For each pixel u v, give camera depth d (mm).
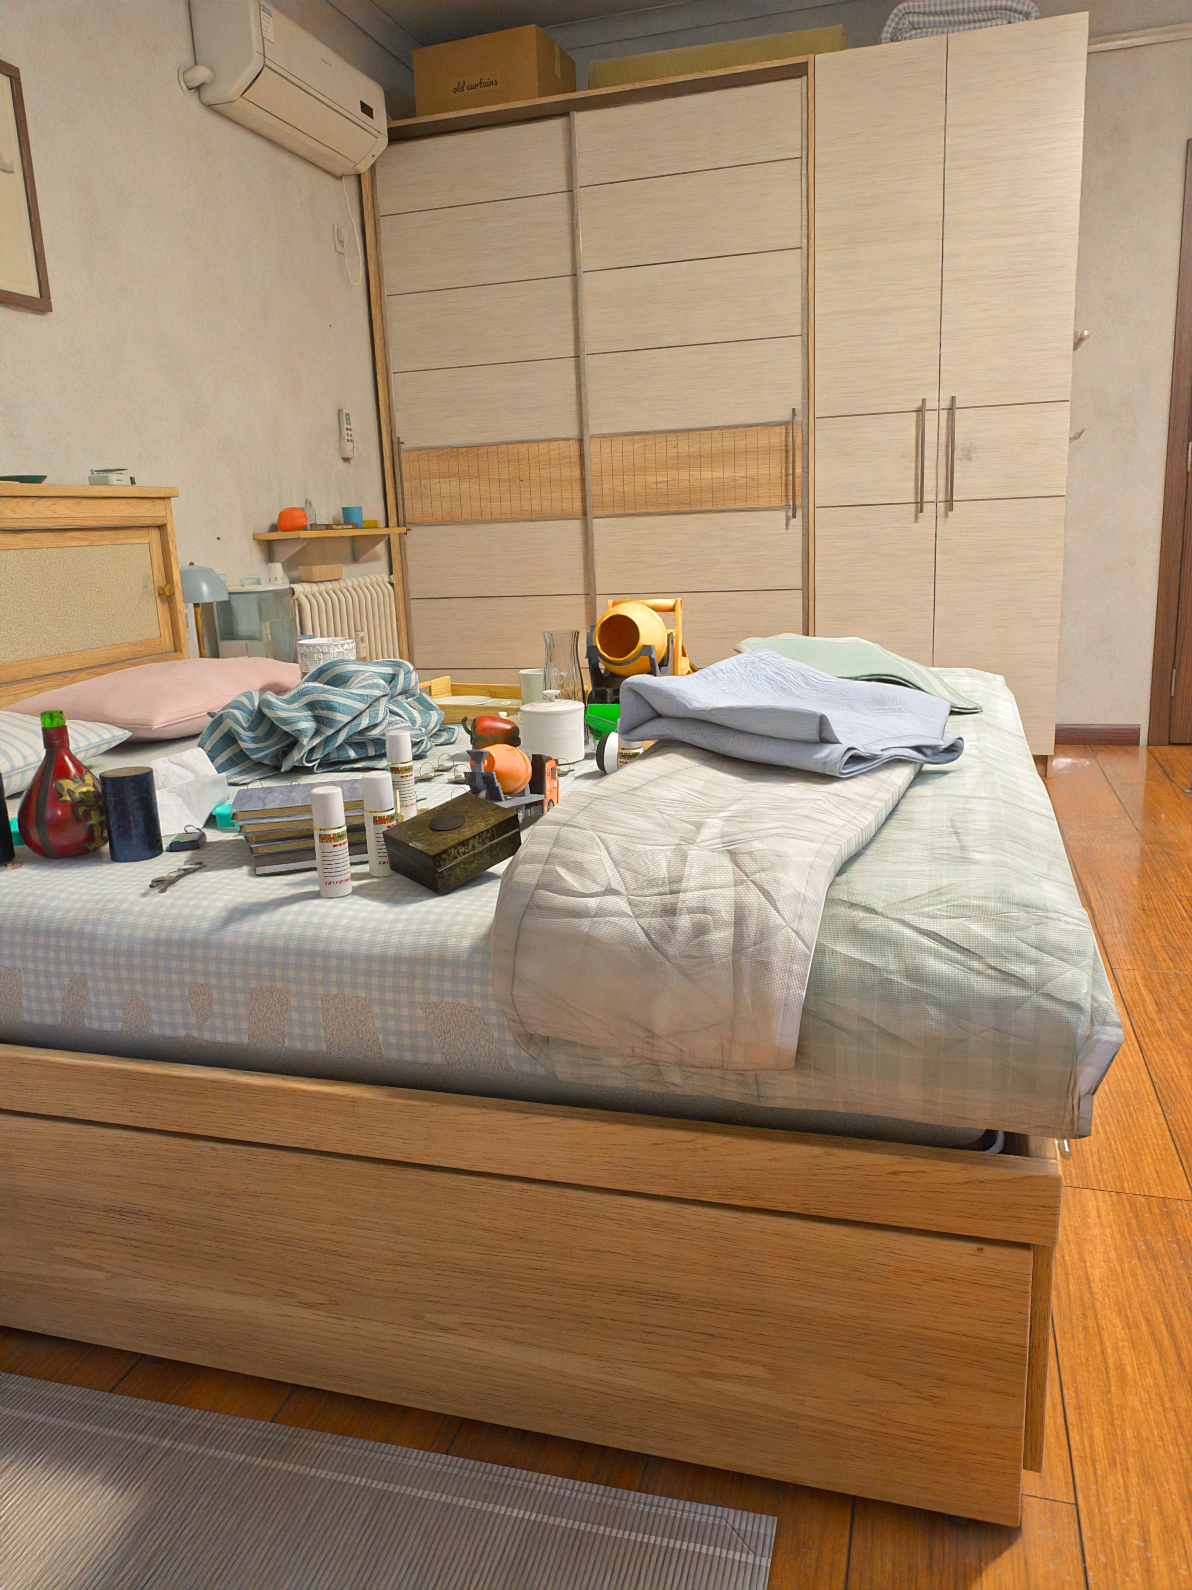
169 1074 1214
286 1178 1200
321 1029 1212
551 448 4186
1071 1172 1617
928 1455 1054
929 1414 1045
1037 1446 1051
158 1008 1265
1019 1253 984
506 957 978
